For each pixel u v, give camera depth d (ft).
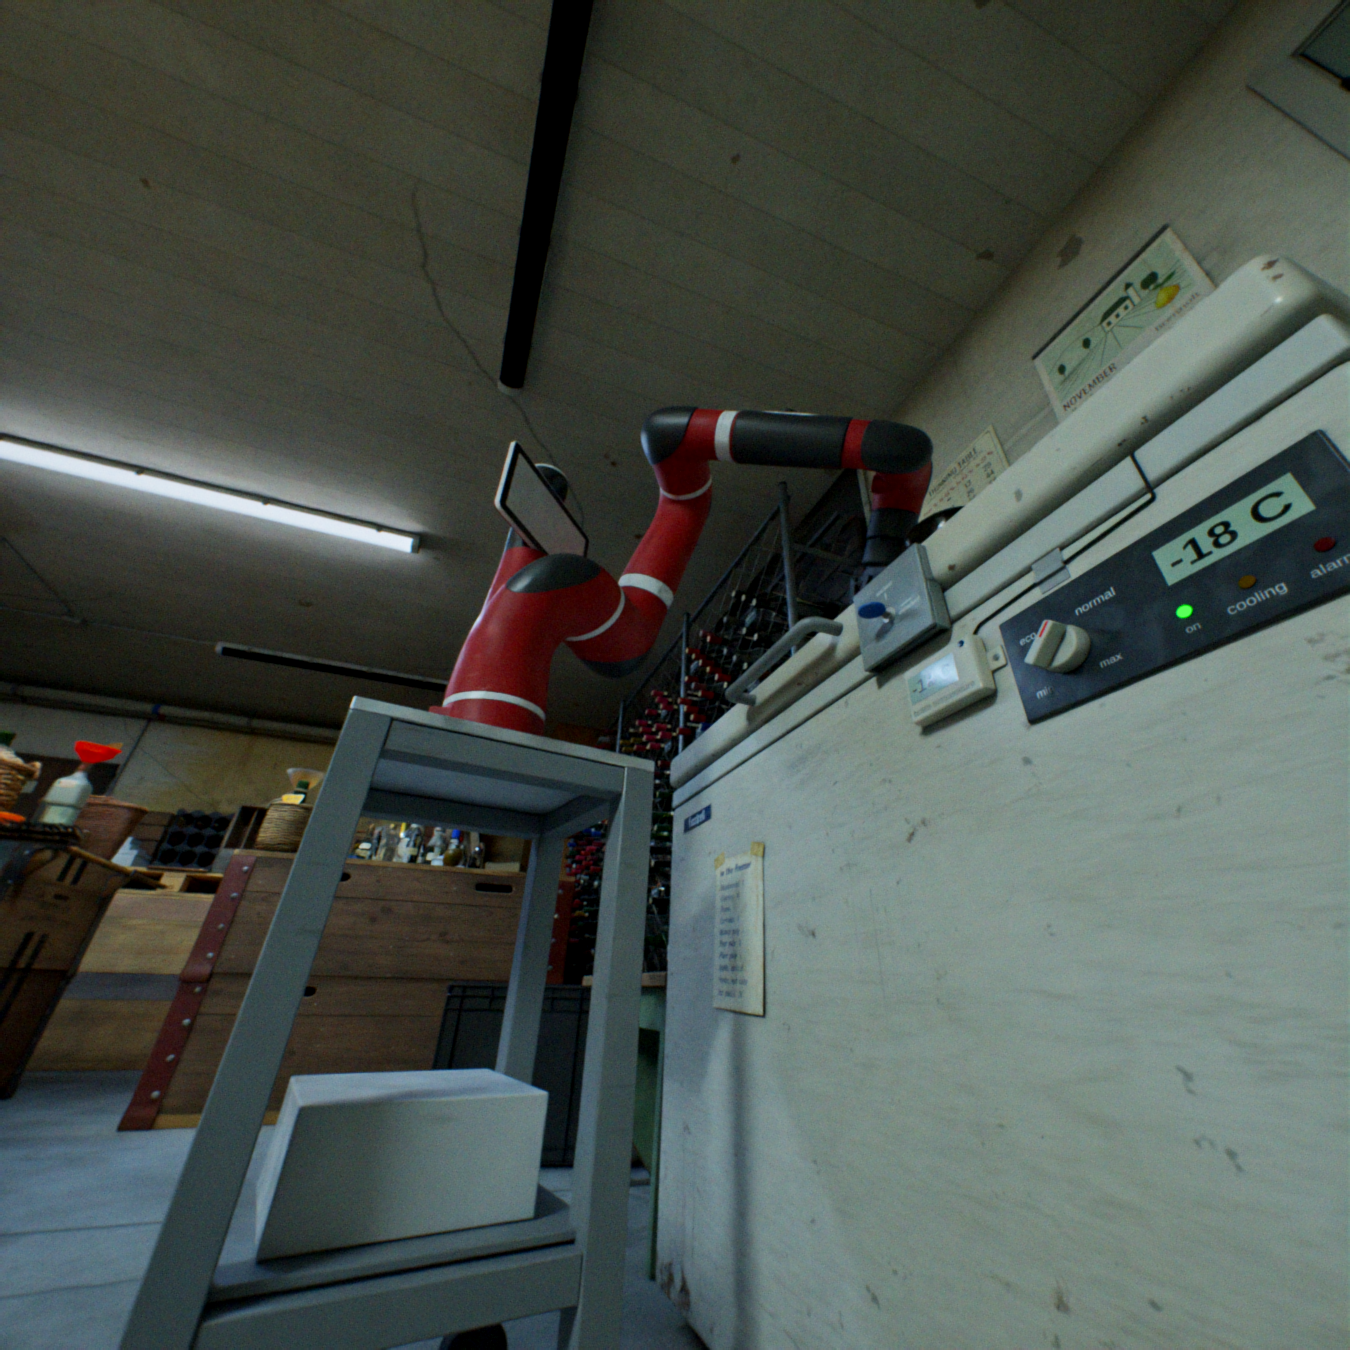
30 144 4.657
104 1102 6.850
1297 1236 0.873
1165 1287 1.001
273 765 14.449
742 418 3.254
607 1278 1.631
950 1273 1.362
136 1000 9.681
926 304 5.587
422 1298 1.436
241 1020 1.481
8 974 6.445
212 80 4.303
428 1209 1.638
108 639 11.451
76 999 9.441
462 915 7.442
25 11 4.015
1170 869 1.129
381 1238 1.566
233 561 9.237
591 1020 1.989
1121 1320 1.047
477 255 5.295
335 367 6.288
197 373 6.385
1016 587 1.619
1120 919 1.192
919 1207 1.475
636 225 5.061
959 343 5.777
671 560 3.650
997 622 1.654
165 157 4.712
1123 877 1.204
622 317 5.756
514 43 4.101
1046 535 1.565
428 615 10.468
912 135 4.493
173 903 10.419
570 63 4.025
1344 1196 0.840
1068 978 1.261
